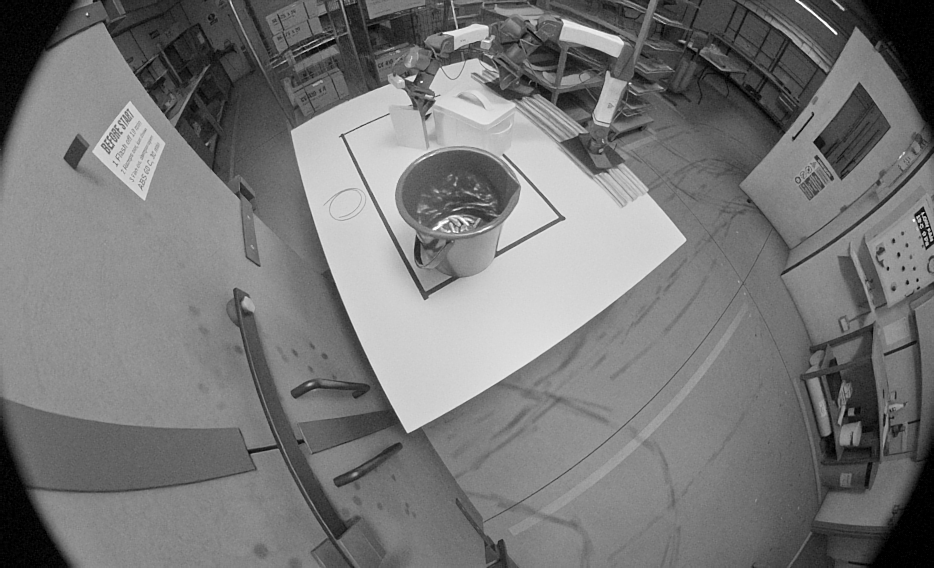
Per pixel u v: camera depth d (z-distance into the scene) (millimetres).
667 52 3326
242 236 562
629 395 1352
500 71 679
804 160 1076
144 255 212
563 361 1440
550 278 790
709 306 1516
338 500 381
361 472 429
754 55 2258
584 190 907
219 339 336
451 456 1276
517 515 1143
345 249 840
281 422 352
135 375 143
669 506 1067
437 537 589
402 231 857
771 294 1523
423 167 641
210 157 1905
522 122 1047
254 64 3308
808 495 725
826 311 1100
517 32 545
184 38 1604
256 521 195
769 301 1501
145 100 202
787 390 1211
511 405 1367
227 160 2227
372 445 676
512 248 827
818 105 633
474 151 628
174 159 319
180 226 317
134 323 167
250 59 3135
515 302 767
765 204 1747
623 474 1188
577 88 1580
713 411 1260
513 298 771
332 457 465
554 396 1375
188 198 358
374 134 1043
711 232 1735
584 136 955
